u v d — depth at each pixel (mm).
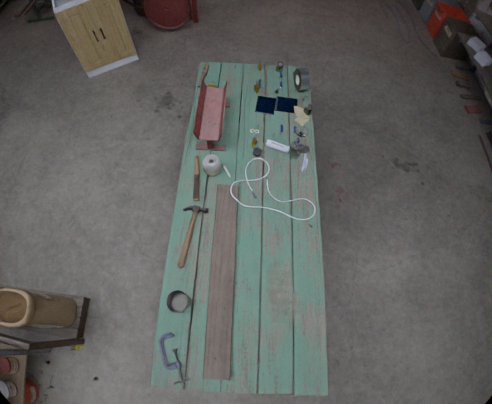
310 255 1361
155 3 2823
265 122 1695
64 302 1630
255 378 1128
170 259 1327
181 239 1371
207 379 1119
